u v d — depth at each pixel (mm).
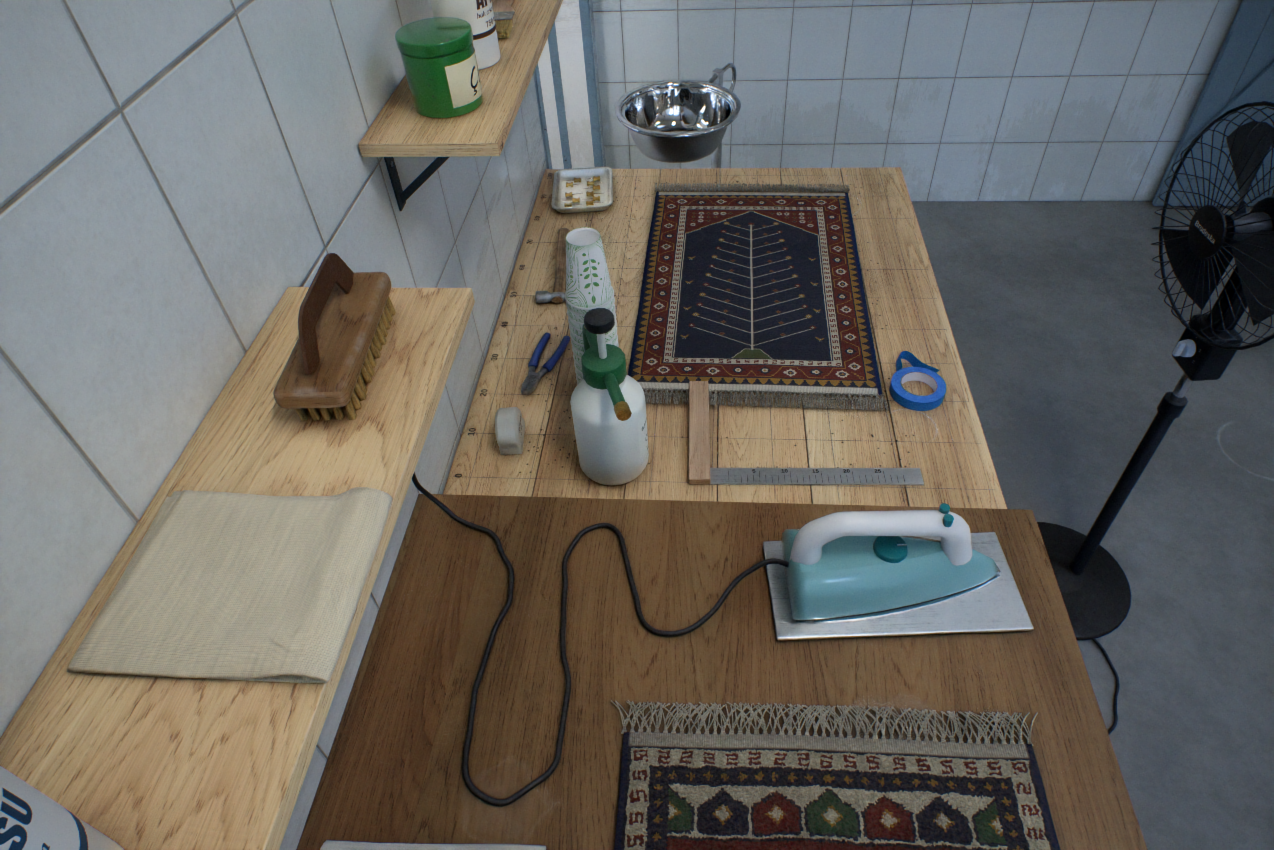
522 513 1178
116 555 596
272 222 799
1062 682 963
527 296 1687
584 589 1082
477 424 1426
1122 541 2076
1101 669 1835
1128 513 2138
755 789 881
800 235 1787
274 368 735
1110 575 1981
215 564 576
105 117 578
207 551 584
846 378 1455
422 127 1004
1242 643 1865
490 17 1094
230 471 647
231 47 726
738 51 2901
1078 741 913
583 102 2973
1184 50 2798
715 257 1741
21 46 507
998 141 3073
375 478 635
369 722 964
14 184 504
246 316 757
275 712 502
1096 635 1878
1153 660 1845
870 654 998
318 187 891
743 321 1582
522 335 1596
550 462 1355
